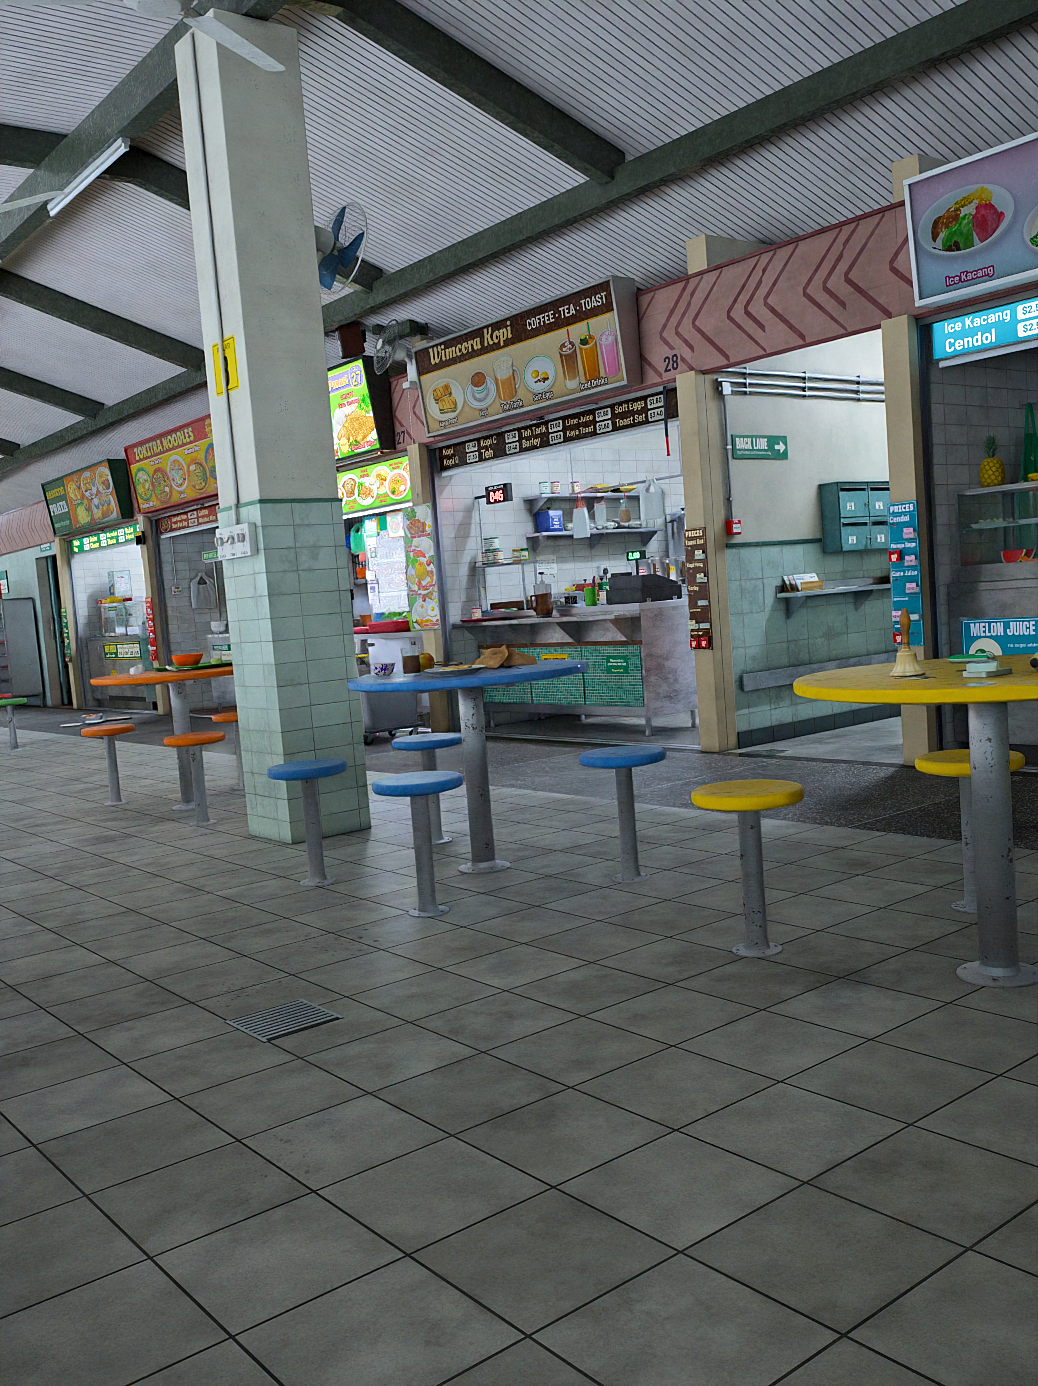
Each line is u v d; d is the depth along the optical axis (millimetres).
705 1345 1644
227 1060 2846
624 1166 2170
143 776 8327
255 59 4398
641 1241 1917
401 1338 1714
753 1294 1752
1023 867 4030
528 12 5794
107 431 14198
